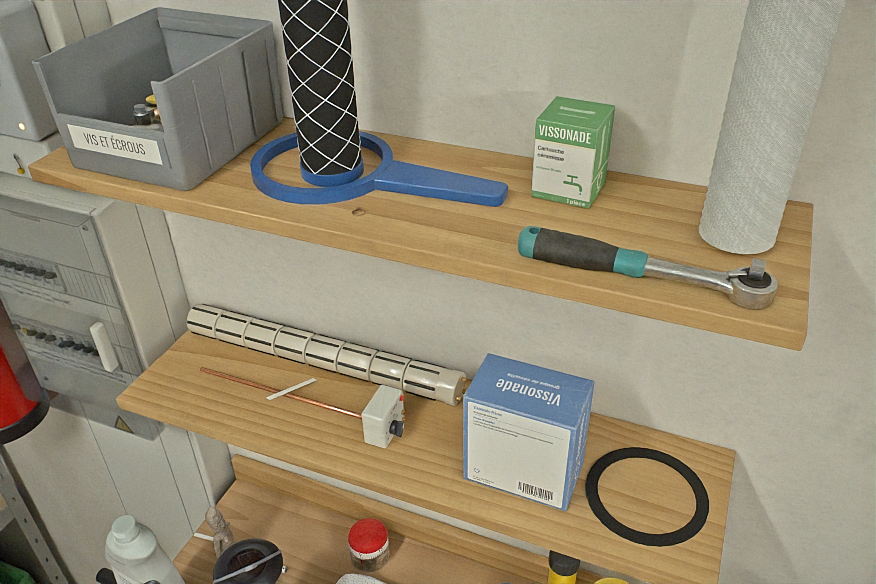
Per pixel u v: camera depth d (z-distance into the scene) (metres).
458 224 0.676
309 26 0.644
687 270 0.587
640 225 0.670
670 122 0.705
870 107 0.635
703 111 0.688
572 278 0.608
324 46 0.656
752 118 0.559
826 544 0.925
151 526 1.473
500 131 0.778
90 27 0.863
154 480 1.361
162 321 1.088
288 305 1.056
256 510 1.287
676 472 0.868
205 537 1.245
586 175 0.675
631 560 0.779
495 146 0.790
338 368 0.987
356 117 0.717
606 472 0.870
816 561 0.947
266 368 1.020
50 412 1.508
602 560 0.786
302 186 0.737
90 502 1.676
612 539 0.799
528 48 0.717
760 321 0.561
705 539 0.797
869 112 0.637
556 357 0.921
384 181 0.719
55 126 0.872
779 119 0.552
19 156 0.896
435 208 0.699
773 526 0.941
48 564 1.870
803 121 0.557
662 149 0.723
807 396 0.817
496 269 0.624
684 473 0.862
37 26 0.823
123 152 0.727
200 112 0.714
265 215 0.695
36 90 0.839
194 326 1.055
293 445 0.910
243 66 0.762
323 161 0.719
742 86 0.556
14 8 0.796
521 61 0.727
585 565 1.130
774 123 0.554
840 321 0.753
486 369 0.819
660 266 0.592
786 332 0.555
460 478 0.866
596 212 0.689
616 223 0.673
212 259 1.062
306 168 0.734
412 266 0.927
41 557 1.843
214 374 0.992
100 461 1.546
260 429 0.932
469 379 0.996
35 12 0.818
